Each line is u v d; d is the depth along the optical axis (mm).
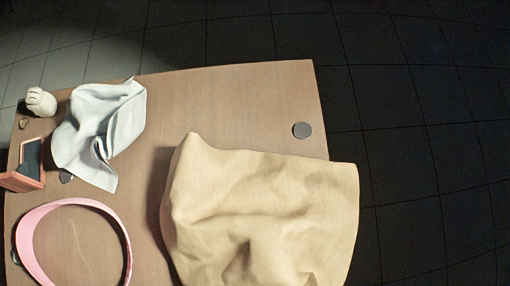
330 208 401
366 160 1186
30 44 1449
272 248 315
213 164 392
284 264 308
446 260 1041
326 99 1270
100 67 1358
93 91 414
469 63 1328
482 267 1013
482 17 1442
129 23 1436
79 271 387
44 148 445
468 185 1134
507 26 1431
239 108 461
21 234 377
